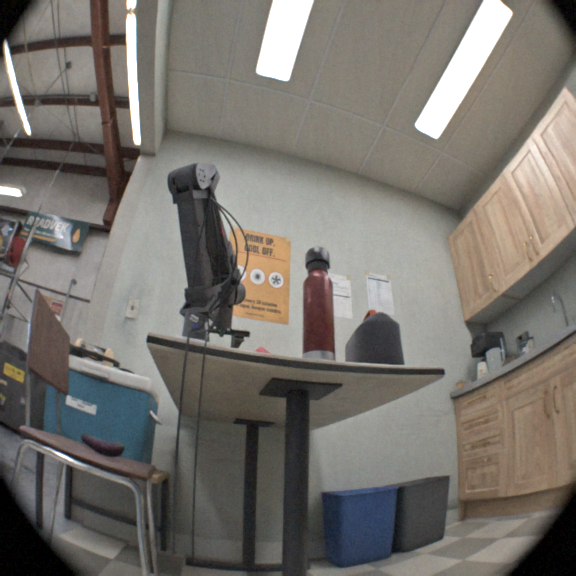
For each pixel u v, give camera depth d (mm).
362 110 2246
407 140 2429
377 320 844
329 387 755
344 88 2107
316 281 829
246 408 1095
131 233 1883
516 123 2082
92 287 4878
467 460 1674
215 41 1814
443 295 2414
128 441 1046
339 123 2358
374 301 2183
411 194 2880
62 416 976
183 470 1366
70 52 3517
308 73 2026
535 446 1162
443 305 2365
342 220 2444
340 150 2570
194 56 1892
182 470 1364
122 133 5157
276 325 1902
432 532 1260
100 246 5263
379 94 2119
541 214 1632
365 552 1158
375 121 2337
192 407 1202
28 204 5045
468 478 1610
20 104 3786
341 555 1136
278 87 2123
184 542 1170
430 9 1526
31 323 627
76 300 4508
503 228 2020
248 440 1374
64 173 5678
